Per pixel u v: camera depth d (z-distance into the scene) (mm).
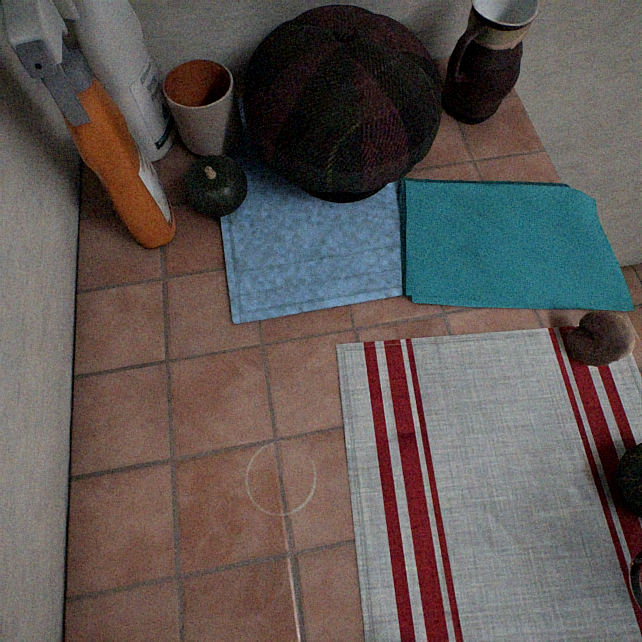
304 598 373
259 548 388
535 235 510
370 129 426
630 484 377
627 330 419
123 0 433
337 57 423
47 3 311
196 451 420
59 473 401
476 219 519
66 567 383
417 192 533
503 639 360
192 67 516
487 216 521
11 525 329
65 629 364
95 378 448
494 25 467
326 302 477
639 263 1534
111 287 488
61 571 380
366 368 451
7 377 353
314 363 454
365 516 396
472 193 533
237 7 527
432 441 422
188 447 421
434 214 521
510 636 361
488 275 490
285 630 364
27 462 359
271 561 384
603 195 1075
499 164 557
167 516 398
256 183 540
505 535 390
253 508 400
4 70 424
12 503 334
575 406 435
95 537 391
